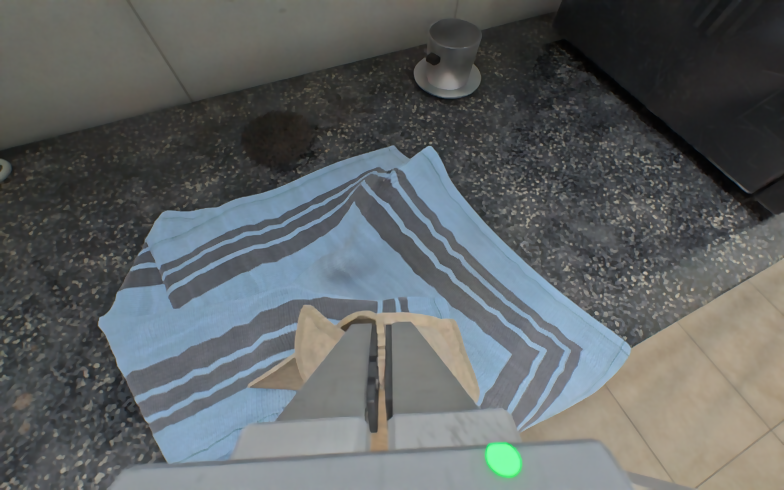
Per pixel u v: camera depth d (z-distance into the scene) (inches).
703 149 14.26
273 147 13.93
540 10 21.02
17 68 12.49
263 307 8.94
